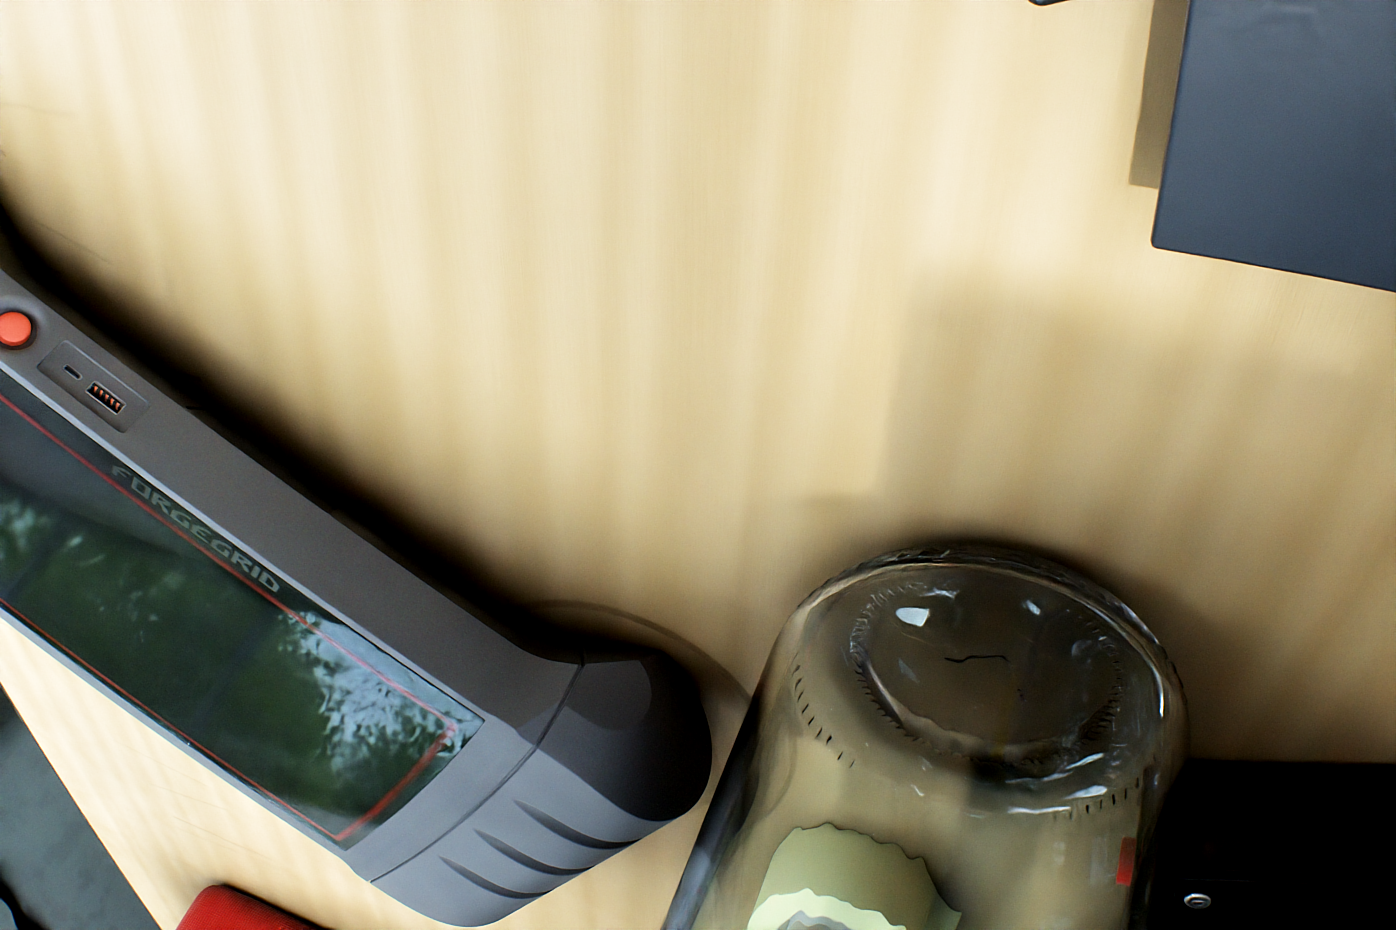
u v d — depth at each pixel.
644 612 0.266
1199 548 0.204
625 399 0.227
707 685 0.276
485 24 0.185
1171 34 0.151
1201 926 0.226
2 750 0.768
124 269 0.252
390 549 0.262
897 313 0.195
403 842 0.297
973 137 0.171
